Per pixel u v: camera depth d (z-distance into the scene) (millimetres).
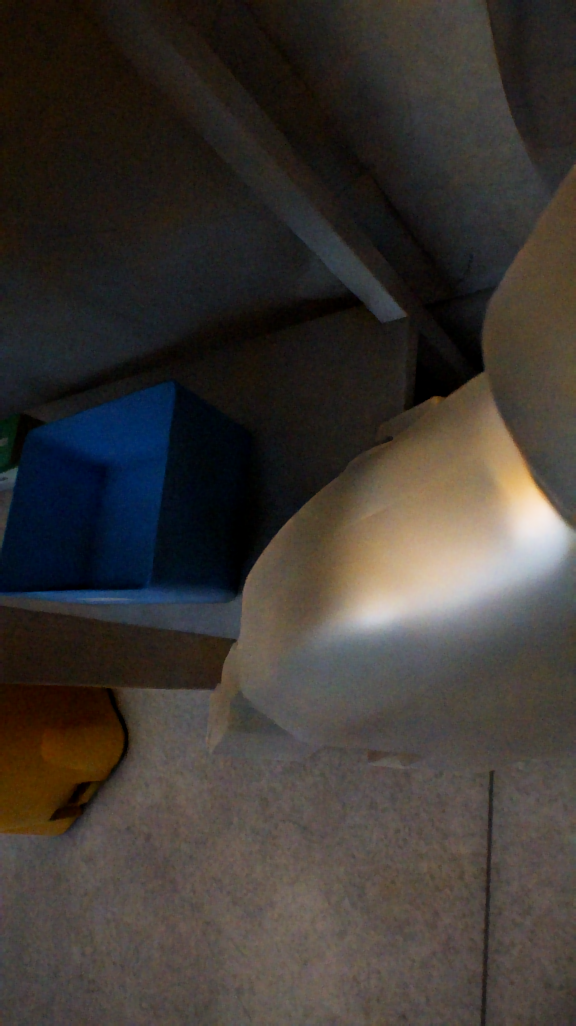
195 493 729
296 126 629
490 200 697
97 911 1132
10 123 664
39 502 937
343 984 814
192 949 979
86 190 756
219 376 931
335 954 833
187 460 723
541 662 71
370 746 112
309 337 833
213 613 798
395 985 773
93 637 347
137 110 630
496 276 829
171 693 1173
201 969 957
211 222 789
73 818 1216
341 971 821
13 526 899
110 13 413
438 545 71
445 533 70
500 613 67
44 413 1262
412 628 73
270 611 99
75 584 967
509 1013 688
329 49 543
